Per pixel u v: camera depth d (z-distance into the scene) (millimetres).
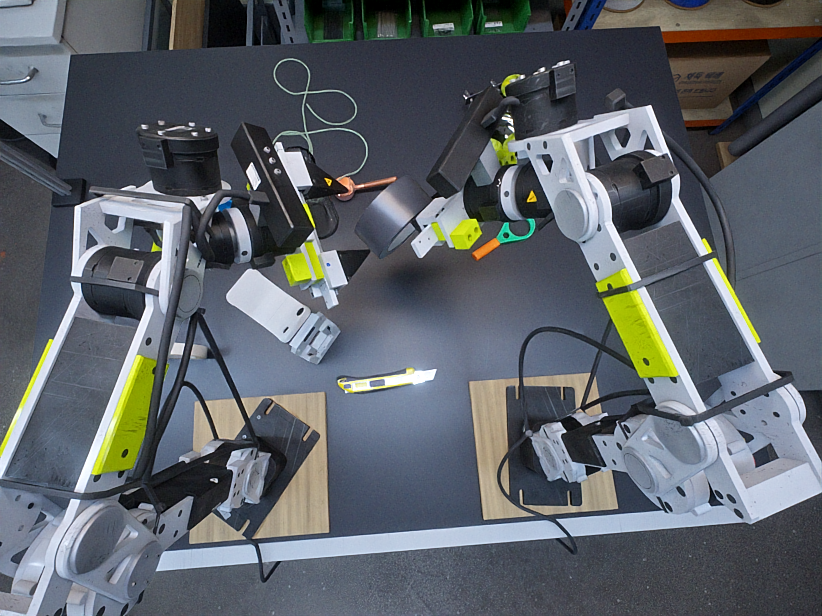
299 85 862
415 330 751
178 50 878
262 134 365
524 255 785
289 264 405
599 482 688
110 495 261
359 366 735
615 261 285
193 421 711
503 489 667
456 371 735
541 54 887
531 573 1359
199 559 666
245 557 668
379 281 770
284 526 668
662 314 272
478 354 742
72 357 278
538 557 1370
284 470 677
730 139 1730
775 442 274
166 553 668
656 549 1380
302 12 1311
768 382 263
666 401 280
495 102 388
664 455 299
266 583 1343
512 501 664
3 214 1616
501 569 1361
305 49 882
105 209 301
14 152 673
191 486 417
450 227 428
